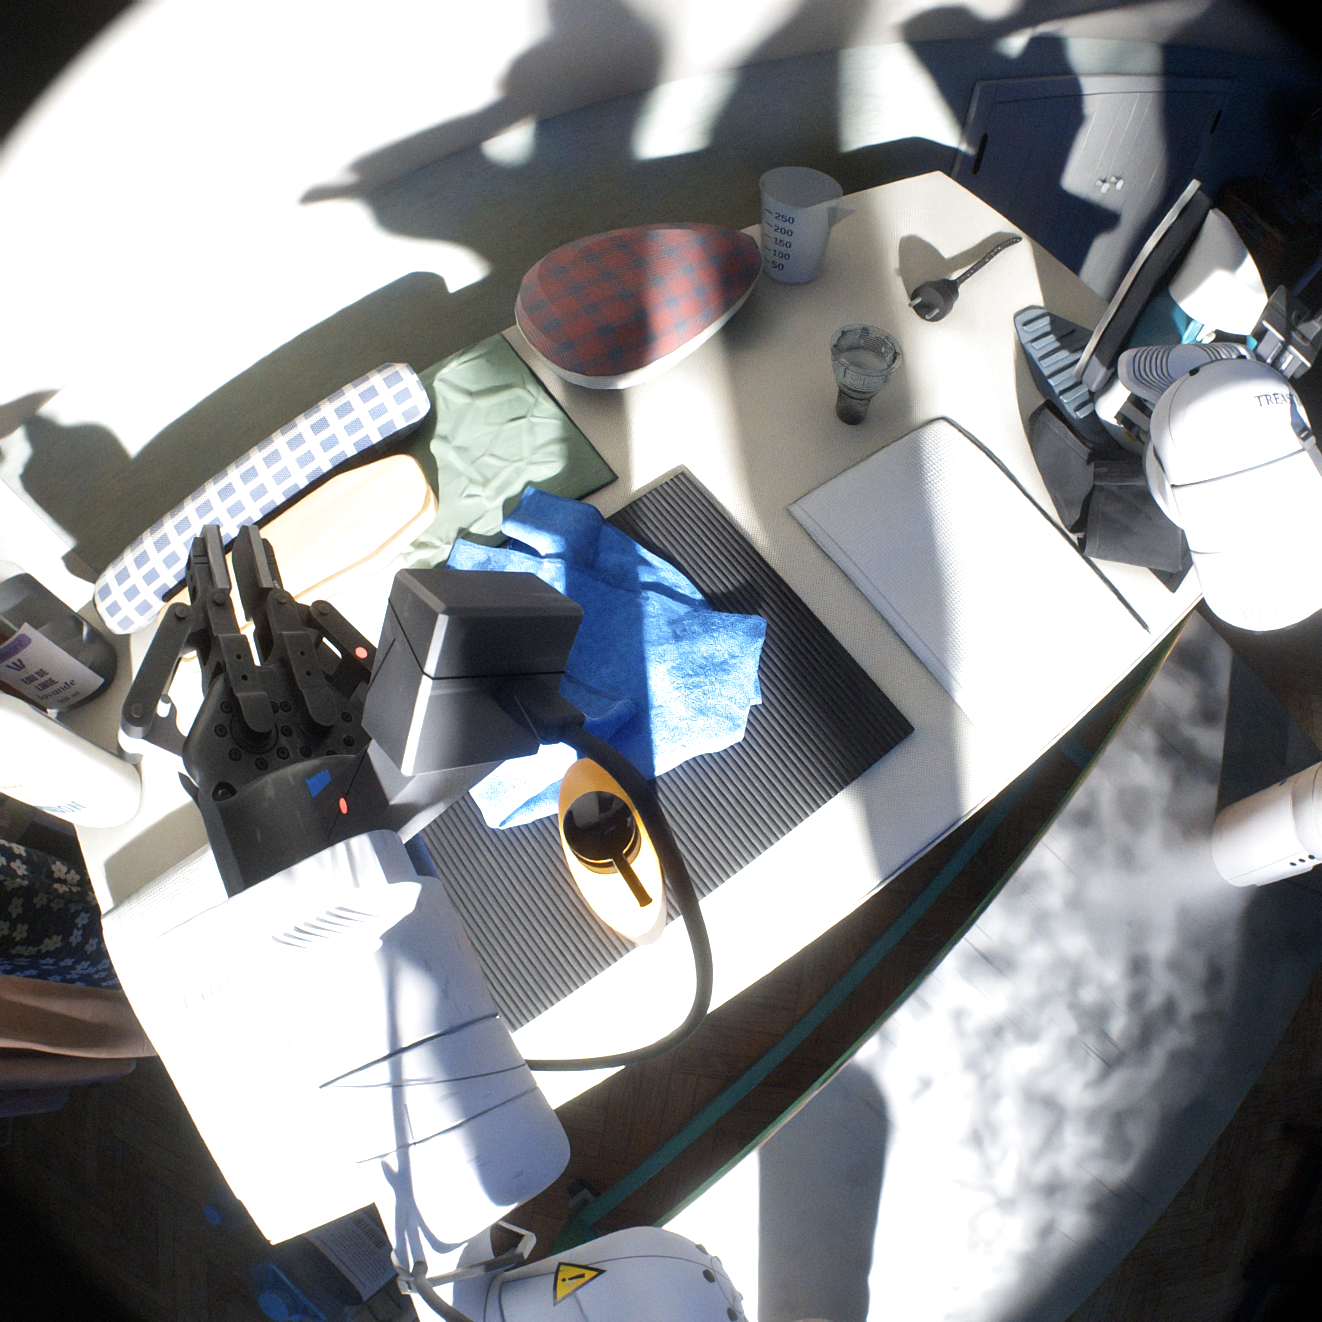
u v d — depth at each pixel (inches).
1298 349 13.14
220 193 14.53
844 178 35.94
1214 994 24.48
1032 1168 22.31
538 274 22.55
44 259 10.50
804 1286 20.80
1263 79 44.37
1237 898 25.93
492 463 23.20
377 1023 7.76
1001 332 26.25
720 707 19.61
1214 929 25.50
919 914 41.24
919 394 24.81
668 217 32.31
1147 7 23.80
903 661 21.21
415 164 22.11
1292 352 13.27
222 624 10.21
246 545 11.51
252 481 20.35
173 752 8.83
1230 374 8.68
